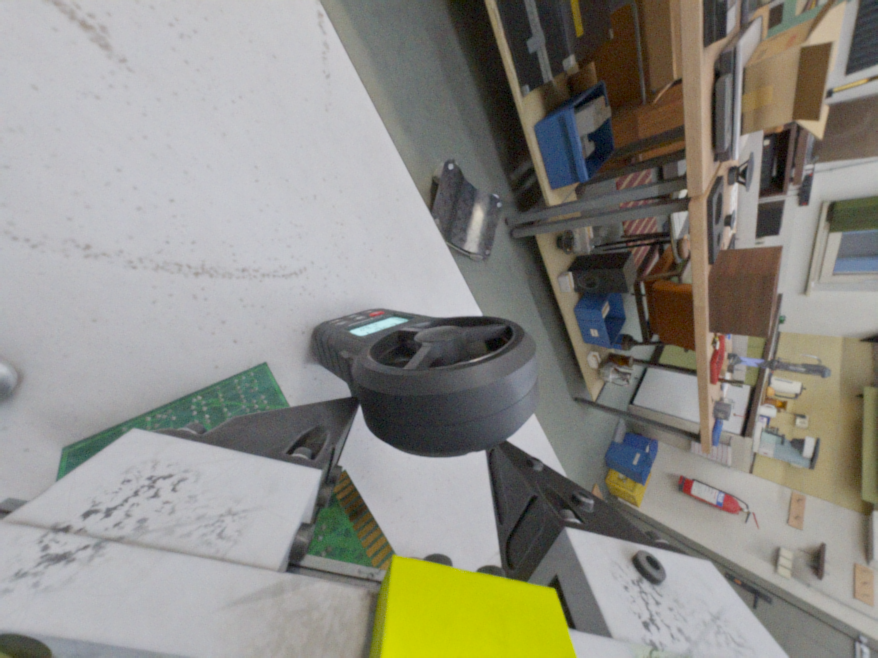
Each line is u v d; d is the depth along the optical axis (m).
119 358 0.155
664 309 2.011
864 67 2.030
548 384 2.022
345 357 0.138
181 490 0.054
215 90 0.168
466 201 1.250
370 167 0.230
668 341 2.161
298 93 0.194
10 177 0.129
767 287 0.998
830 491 2.361
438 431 0.097
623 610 0.058
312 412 0.100
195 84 0.162
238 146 0.177
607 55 1.420
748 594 2.187
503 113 1.450
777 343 3.351
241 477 0.059
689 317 1.896
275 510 0.055
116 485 0.052
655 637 0.055
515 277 1.657
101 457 0.055
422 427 0.097
